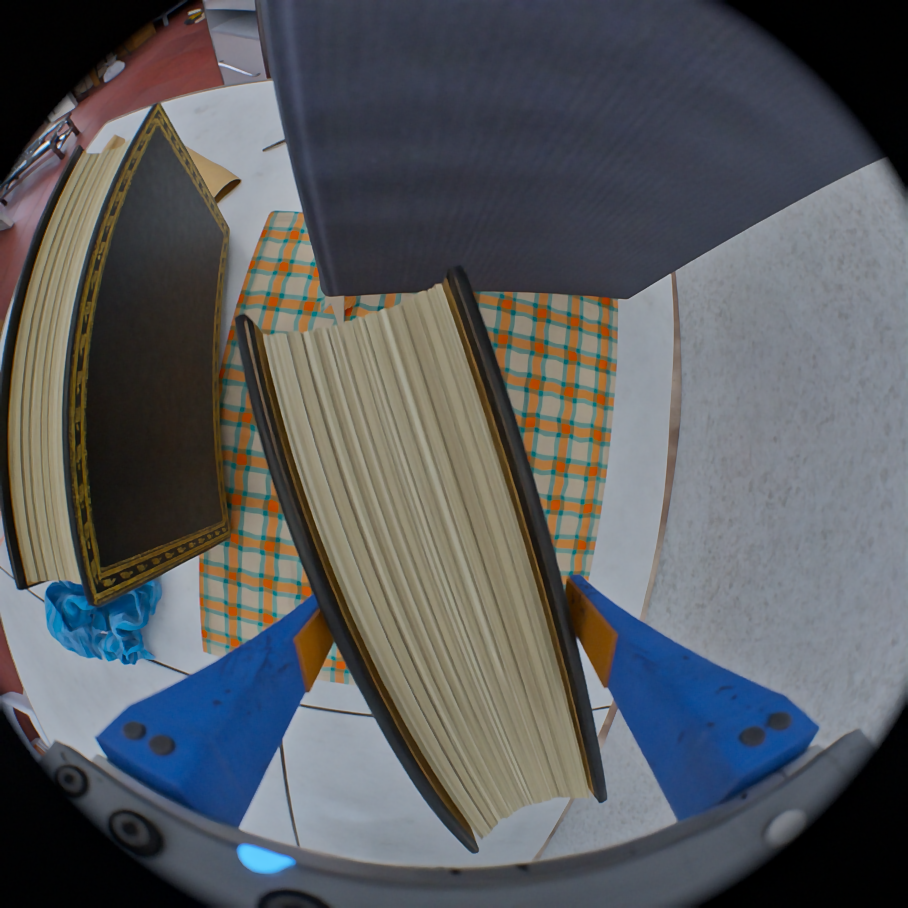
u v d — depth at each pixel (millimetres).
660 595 248
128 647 167
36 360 79
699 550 220
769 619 146
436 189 129
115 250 86
